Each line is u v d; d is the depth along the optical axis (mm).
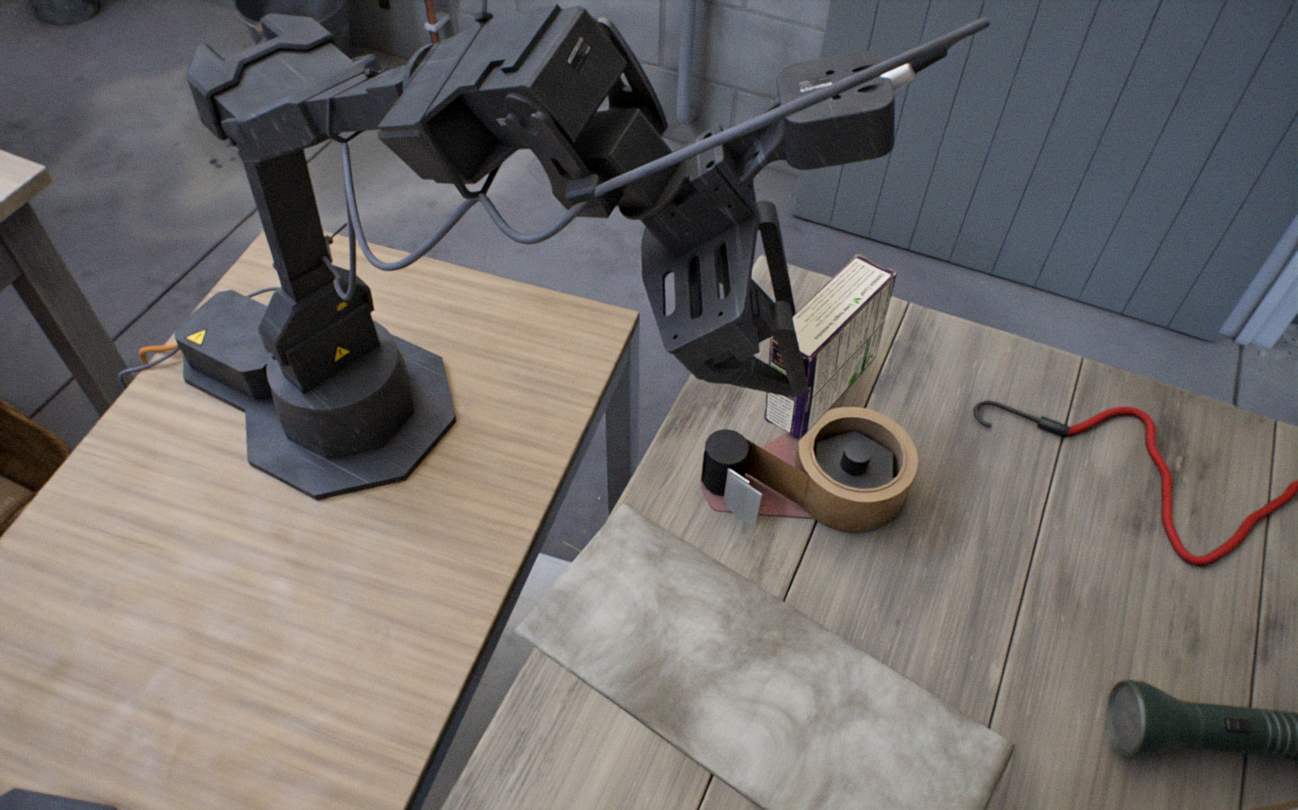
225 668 843
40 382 2050
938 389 942
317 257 833
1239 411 929
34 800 764
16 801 763
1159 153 1886
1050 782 714
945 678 762
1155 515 856
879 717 740
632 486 870
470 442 993
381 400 942
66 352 1509
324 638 861
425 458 980
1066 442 904
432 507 945
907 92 2025
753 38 2264
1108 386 946
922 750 725
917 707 745
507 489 958
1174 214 1962
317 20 2465
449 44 471
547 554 1804
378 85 503
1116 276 2123
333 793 779
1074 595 808
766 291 1024
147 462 975
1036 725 740
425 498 951
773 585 810
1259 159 1809
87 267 2263
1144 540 841
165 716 817
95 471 968
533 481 964
